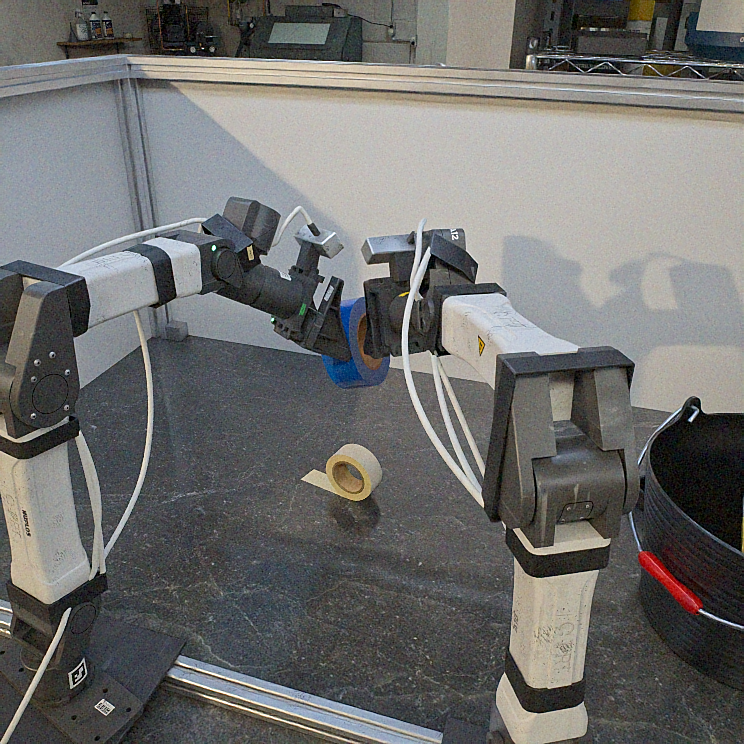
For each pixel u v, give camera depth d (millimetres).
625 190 1181
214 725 747
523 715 533
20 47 5162
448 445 1235
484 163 1232
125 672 764
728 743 735
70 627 676
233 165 1382
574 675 524
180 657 790
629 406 474
